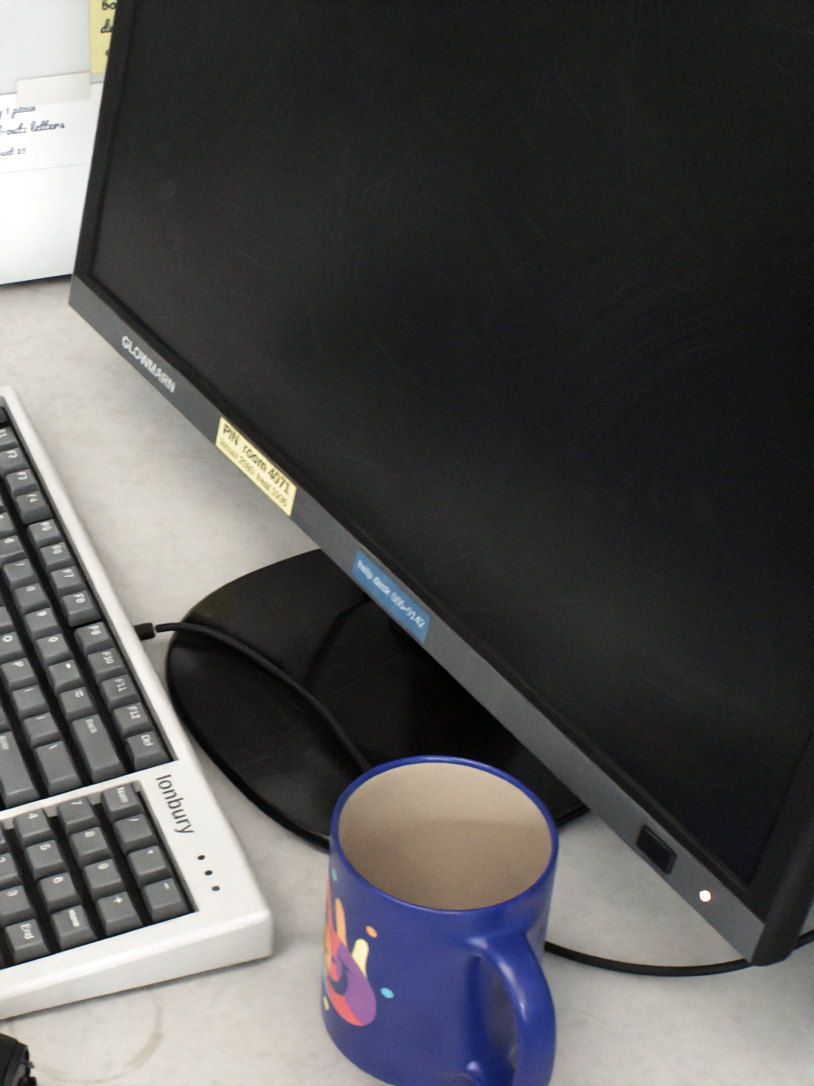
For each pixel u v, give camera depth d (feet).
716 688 2.606
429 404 2.989
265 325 3.295
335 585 3.559
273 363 3.293
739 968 2.931
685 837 2.680
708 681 2.616
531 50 2.710
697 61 2.481
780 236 2.416
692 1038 2.895
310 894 3.117
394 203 2.987
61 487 3.710
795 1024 2.906
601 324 2.678
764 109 2.408
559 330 2.744
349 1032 2.857
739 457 2.518
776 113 2.394
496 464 2.888
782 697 2.518
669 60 2.517
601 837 3.176
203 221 3.396
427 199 2.925
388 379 3.058
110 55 3.541
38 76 4.101
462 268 2.886
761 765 2.563
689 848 2.677
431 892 2.988
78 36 4.067
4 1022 2.966
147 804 3.168
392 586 3.106
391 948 2.710
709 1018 2.919
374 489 3.125
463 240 2.875
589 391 2.715
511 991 2.630
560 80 2.674
